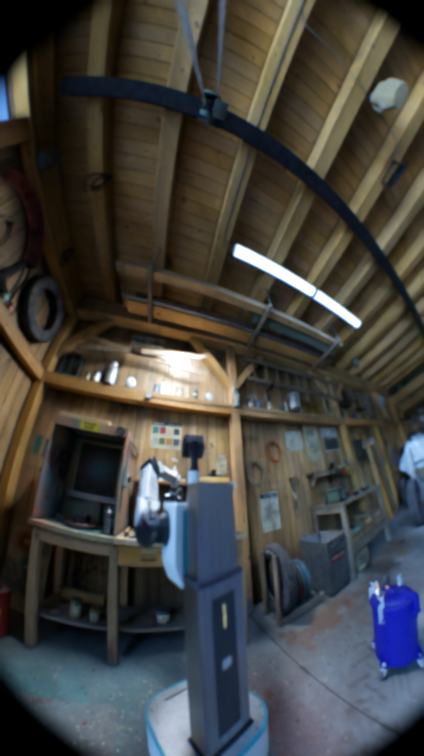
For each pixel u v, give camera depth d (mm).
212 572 516
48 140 699
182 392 2345
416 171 1125
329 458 2966
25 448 1231
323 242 2178
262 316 2450
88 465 1428
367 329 3540
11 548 746
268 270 2231
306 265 2476
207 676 305
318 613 1092
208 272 2299
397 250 2057
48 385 1617
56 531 798
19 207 785
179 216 1898
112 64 564
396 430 4963
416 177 1179
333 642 714
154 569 1369
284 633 970
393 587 600
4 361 1002
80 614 699
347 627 792
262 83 822
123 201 1627
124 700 358
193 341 2823
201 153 1405
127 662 622
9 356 1066
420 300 2704
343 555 1509
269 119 1160
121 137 1133
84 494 1282
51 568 922
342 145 1231
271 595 1359
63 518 1032
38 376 1475
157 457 1924
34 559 643
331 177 1526
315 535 1995
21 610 520
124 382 2160
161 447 1993
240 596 525
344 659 543
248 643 928
